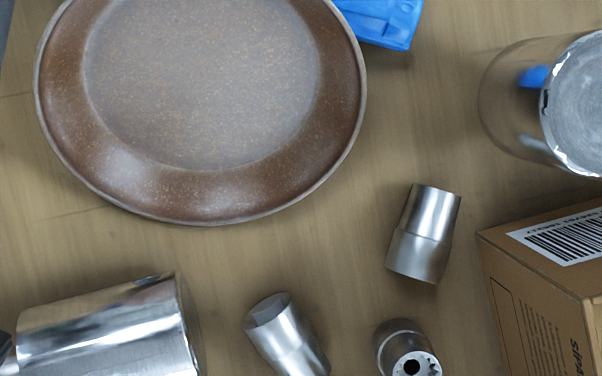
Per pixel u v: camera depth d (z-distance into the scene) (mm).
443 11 403
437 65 407
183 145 392
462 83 410
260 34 355
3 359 141
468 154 416
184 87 370
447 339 430
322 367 404
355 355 428
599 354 298
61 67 348
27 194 400
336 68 362
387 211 417
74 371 357
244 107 380
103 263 409
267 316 412
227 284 416
